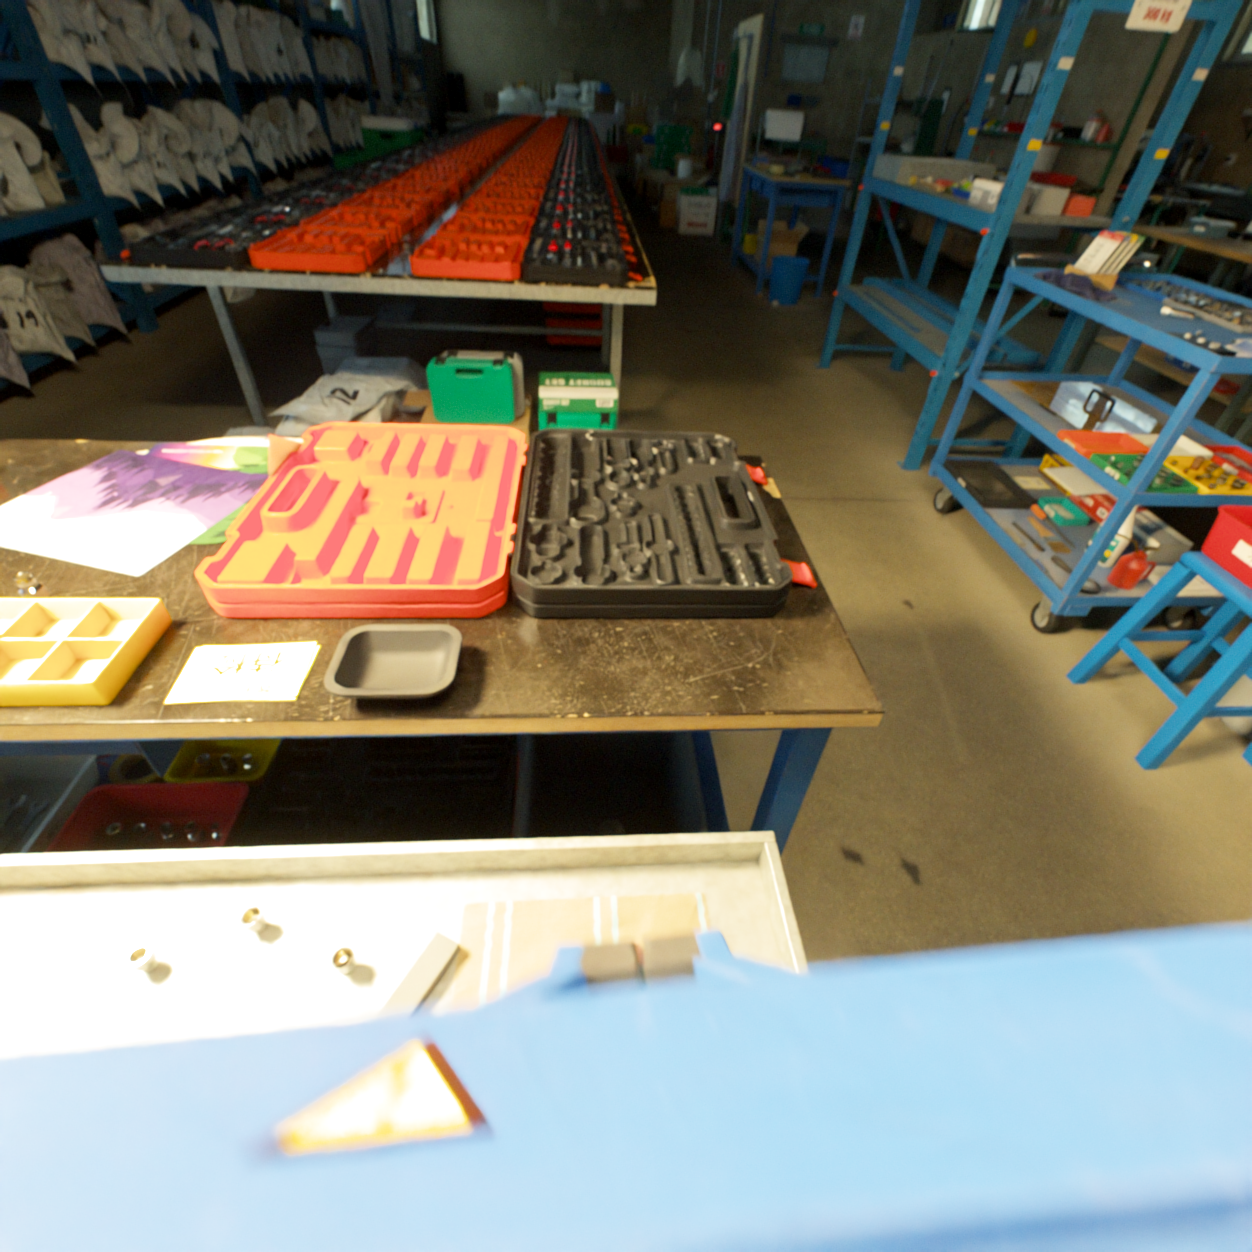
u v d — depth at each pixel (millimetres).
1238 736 1680
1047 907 1286
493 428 1021
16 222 2779
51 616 678
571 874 634
